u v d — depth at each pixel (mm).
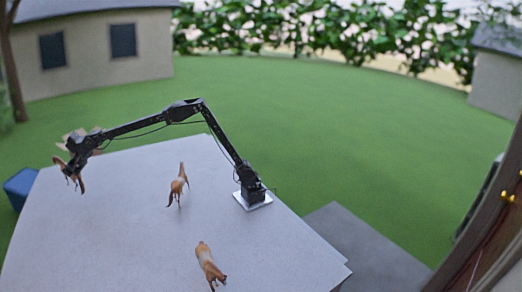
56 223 772
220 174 1273
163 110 781
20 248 591
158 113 804
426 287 1159
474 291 251
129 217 897
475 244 876
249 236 871
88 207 908
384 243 1657
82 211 877
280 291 651
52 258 609
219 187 1162
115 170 1224
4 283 430
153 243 788
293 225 937
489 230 814
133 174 1205
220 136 894
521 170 631
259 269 729
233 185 1185
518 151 672
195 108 794
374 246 1636
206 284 658
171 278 661
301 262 760
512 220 534
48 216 796
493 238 694
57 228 748
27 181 1548
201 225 907
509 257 196
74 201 927
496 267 222
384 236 1729
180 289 628
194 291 628
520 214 477
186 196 1074
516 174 682
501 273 203
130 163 1311
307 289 657
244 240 850
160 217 924
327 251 806
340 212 2031
